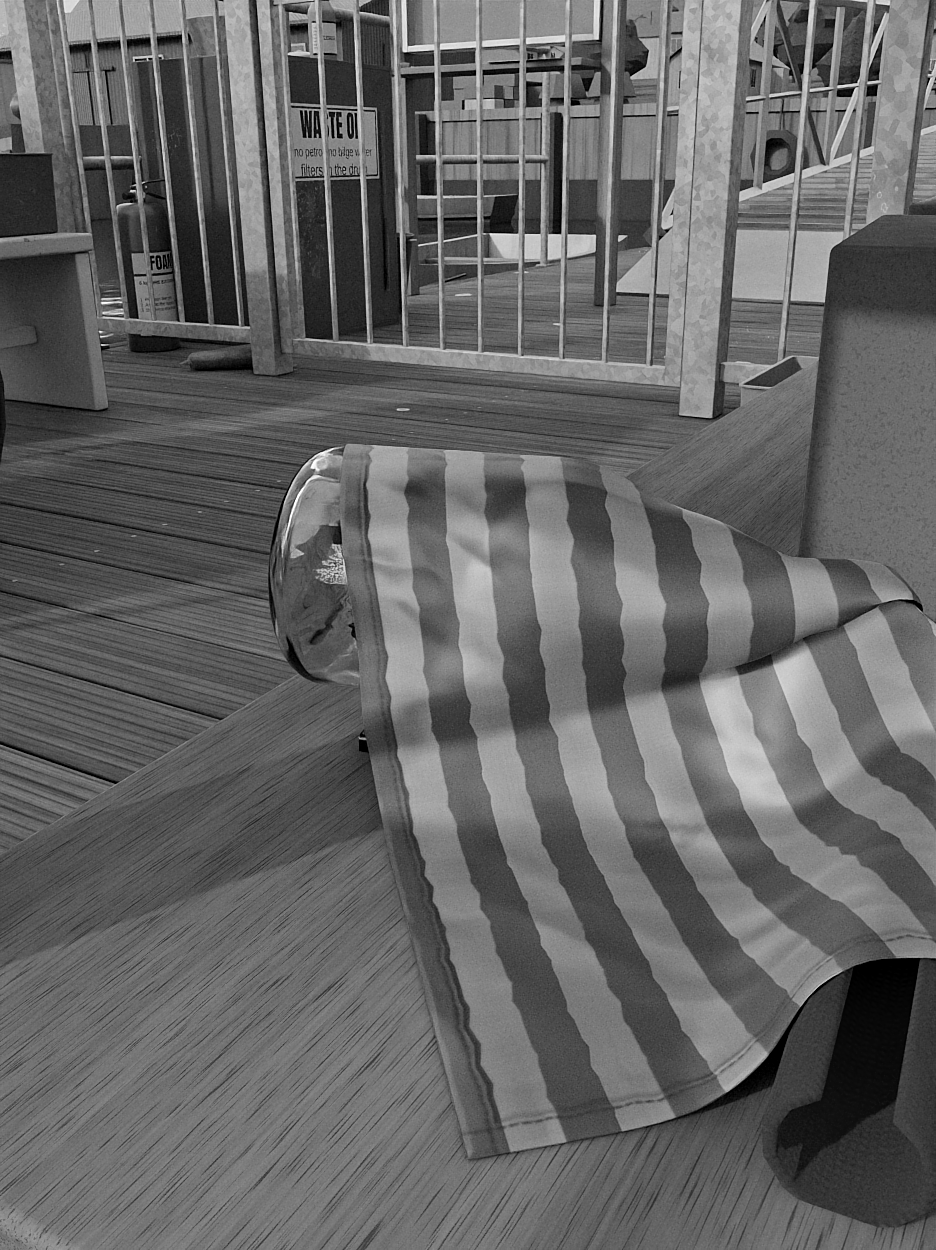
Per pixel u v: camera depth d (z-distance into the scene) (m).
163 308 3.455
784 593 0.356
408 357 2.852
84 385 2.638
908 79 1.444
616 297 4.730
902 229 0.516
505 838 0.371
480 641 0.369
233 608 1.463
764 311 4.250
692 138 2.322
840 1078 0.273
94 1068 0.282
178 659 1.313
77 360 2.621
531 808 0.377
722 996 0.298
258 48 2.762
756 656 0.365
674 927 0.329
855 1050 0.283
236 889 0.351
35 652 1.336
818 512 0.461
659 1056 0.282
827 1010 0.254
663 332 3.757
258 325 3.023
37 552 1.685
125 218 3.336
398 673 0.377
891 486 0.447
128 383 2.989
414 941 0.325
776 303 4.487
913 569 0.455
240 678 1.263
